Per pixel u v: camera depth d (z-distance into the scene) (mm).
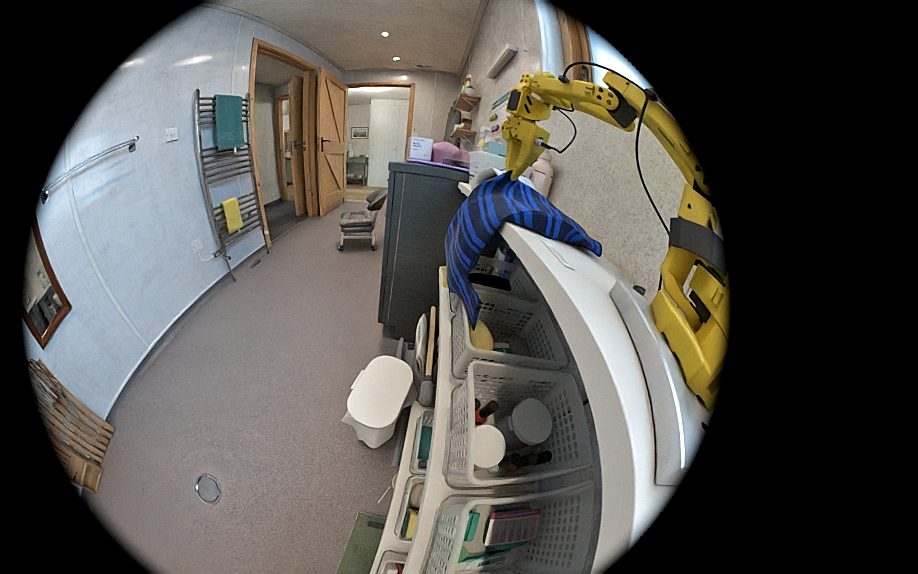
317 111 1563
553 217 153
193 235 953
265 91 1760
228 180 1077
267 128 2278
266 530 339
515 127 165
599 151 144
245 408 693
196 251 1006
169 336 880
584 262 134
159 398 599
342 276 1450
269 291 1286
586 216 227
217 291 1260
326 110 1697
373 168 4276
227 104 648
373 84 1794
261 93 1723
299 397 770
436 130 2139
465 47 755
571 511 93
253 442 593
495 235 579
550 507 135
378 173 4339
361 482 535
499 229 203
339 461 590
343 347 985
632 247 127
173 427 526
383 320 962
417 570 111
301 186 2378
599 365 53
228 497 396
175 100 348
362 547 335
